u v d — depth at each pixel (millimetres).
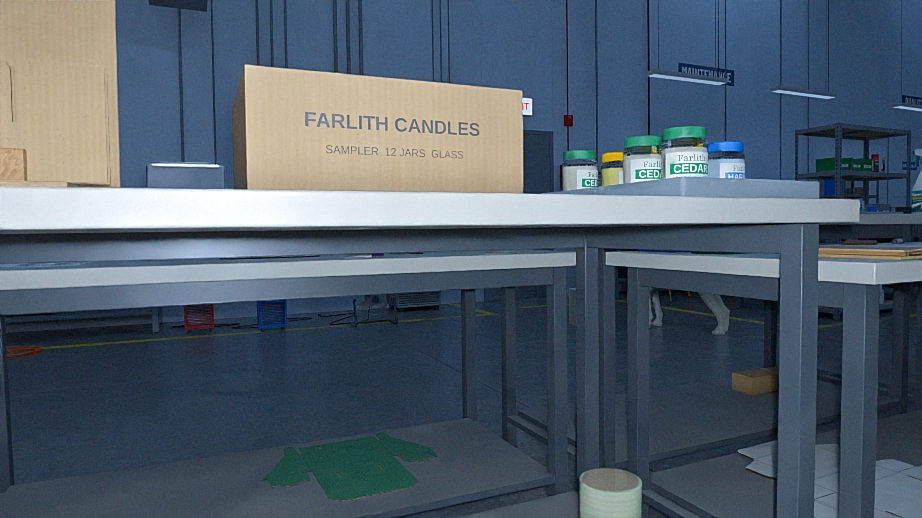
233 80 6135
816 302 954
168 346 4659
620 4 8098
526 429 2082
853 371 1028
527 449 2369
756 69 9195
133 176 5793
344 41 6588
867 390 1017
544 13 7616
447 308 6771
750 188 884
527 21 7519
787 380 966
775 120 9403
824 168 5600
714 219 803
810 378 955
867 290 1007
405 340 4801
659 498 1514
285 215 575
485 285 1517
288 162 622
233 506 1455
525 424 2115
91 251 1042
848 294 1032
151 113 5837
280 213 573
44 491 1544
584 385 1482
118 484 1588
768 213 845
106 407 3009
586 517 1095
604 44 8011
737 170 1026
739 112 9075
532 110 7540
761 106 9265
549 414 1636
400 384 3412
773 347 2786
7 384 1603
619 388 3260
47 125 577
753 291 1218
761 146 9293
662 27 8408
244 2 6151
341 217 597
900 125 10748
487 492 1534
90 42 685
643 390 1554
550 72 7681
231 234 1136
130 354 4358
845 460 1045
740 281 1247
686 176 870
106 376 3678
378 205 612
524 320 5786
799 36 9571
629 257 1498
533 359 4028
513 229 1386
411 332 5181
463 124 702
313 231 1199
